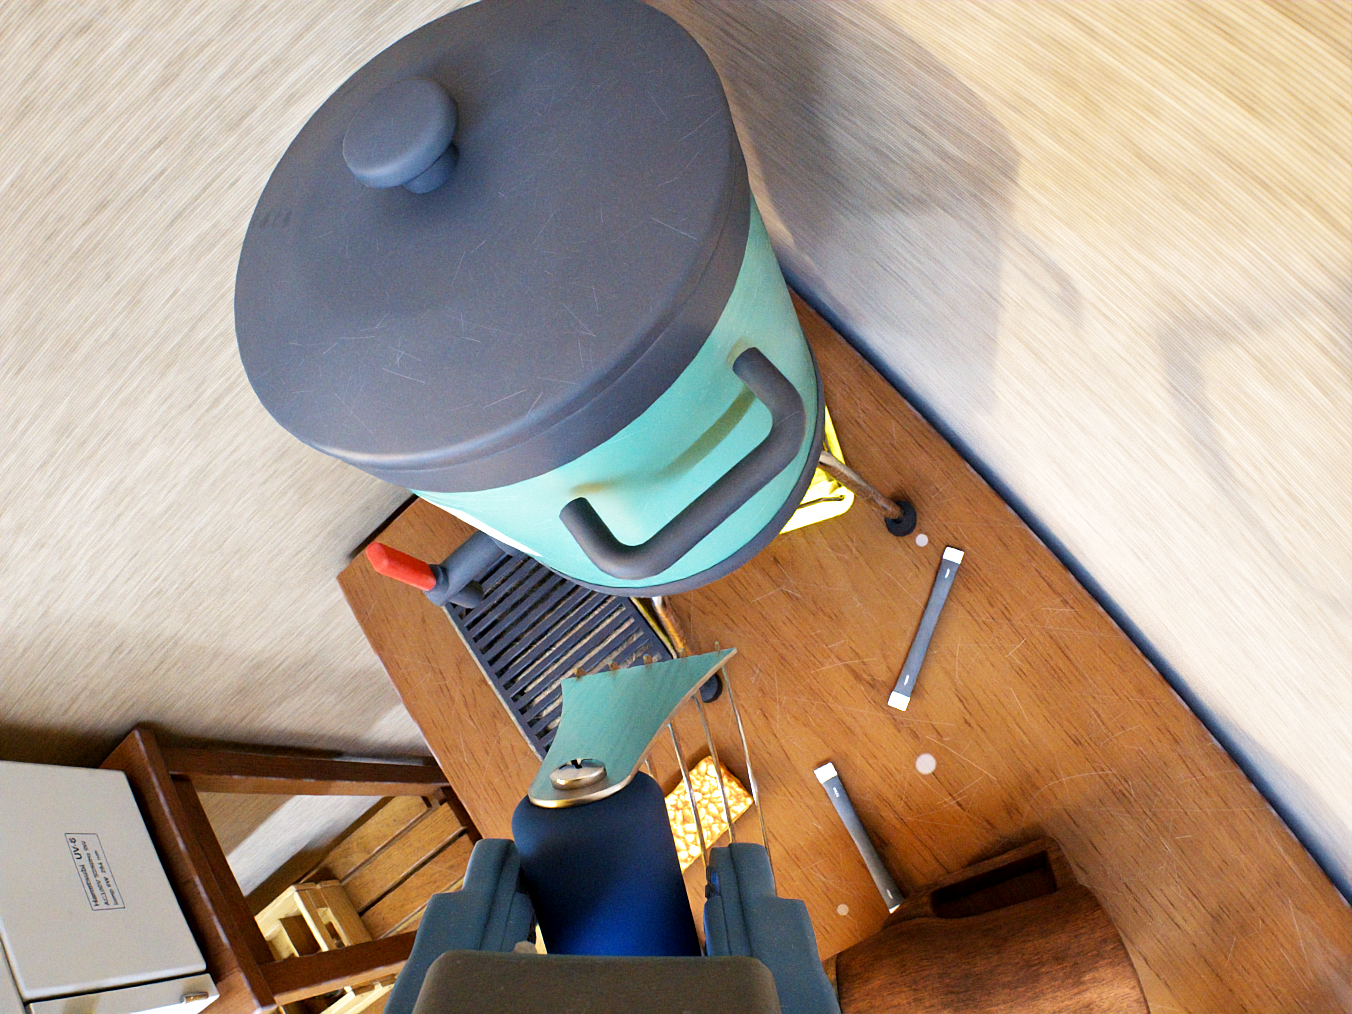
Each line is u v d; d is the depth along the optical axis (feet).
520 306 0.844
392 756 3.678
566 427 0.883
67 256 1.256
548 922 0.468
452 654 2.170
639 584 1.486
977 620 1.835
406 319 0.871
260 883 3.834
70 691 2.024
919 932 1.436
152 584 1.974
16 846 1.655
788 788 1.853
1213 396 0.908
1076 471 1.476
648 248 0.839
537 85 0.913
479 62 0.954
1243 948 1.476
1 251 1.161
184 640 2.210
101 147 1.165
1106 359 1.091
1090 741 1.695
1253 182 0.617
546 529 1.155
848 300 1.968
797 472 1.458
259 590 2.279
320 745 3.178
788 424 0.952
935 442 1.967
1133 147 0.730
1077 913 1.345
